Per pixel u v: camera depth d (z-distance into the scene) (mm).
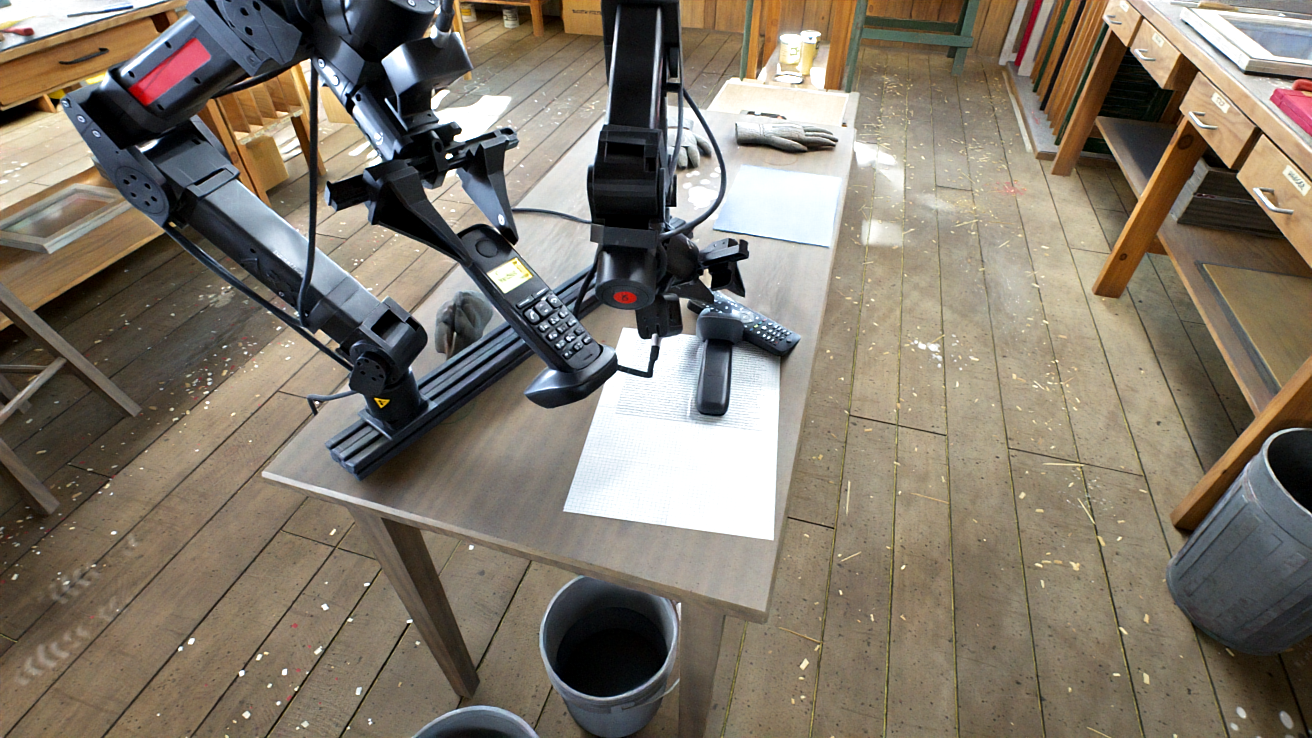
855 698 1303
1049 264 2520
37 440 1792
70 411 1877
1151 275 2468
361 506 744
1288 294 1876
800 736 1250
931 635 1403
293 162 3141
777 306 1027
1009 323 2236
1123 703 1297
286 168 3091
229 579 1483
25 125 3482
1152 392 1981
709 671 879
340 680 1319
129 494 1658
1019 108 3751
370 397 747
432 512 730
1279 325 1764
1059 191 2987
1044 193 2971
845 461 1769
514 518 726
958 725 1267
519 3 4655
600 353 527
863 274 2453
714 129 1558
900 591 1481
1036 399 1956
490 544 711
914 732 1256
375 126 489
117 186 605
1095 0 3121
